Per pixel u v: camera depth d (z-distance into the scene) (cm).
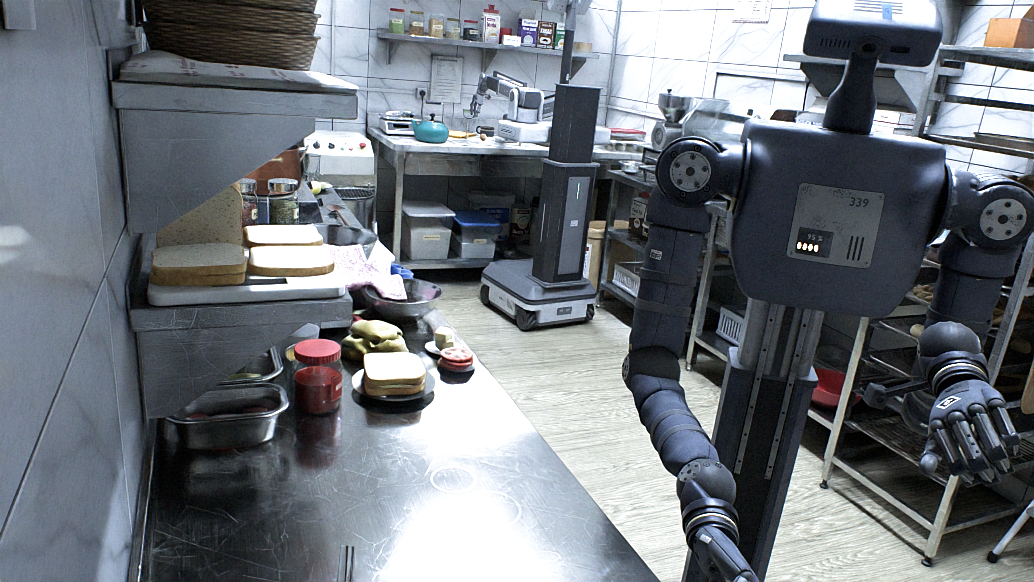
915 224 103.6
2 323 33.8
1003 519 256.2
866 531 242.3
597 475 260.9
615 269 428.3
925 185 102.0
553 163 366.4
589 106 363.0
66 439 46.4
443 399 124.1
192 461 99.2
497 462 106.6
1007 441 70.7
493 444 111.4
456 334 152.8
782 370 132.7
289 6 100.8
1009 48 195.9
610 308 440.1
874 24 95.2
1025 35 207.1
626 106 510.2
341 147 415.6
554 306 389.4
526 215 511.0
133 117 80.9
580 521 94.8
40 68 43.2
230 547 83.4
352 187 446.4
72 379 49.2
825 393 278.5
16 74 37.8
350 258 172.6
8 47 36.4
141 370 89.3
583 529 93.2
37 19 42.8
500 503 96.9
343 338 145.1
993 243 101.5
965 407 73.8
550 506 97.3
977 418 72.7
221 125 84.8
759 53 384.4
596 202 534.6
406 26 459.4
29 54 40.6
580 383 334.0
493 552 87.2
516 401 310.7
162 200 85.0
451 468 103.9
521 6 484.1
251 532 86.3
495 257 463.1
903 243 105.1
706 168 107.1
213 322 84.4
